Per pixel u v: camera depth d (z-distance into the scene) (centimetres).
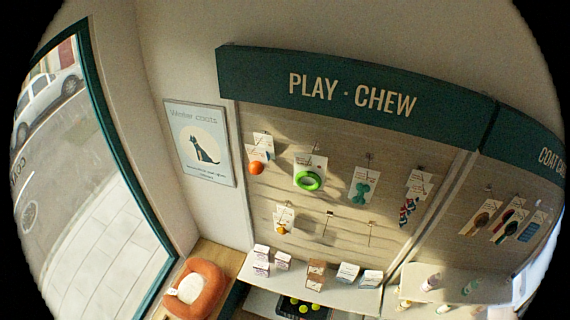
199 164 139.7
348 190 116.0
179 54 98.9
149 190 134.5
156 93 117.7
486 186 88.4
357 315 183.3
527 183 78.2
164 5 84.4
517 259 107.3
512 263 111.0
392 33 70.1
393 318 139.6
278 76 82.3
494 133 67.1
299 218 140.7
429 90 68.4
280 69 80.4
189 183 158.6
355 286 157.1
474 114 66.7
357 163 104.8
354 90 77.2
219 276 163.1
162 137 136.7
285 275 163.7
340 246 146.7
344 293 153.7
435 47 67.5
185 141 131.2
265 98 89.4
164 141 139.3
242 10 79.7
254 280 160.3
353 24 72.6
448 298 115.0
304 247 159.1
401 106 75.1
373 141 95.7
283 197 133.4
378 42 73.7
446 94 66.9
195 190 161.4
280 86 84.6
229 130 118.6
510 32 49.9
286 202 134.6
